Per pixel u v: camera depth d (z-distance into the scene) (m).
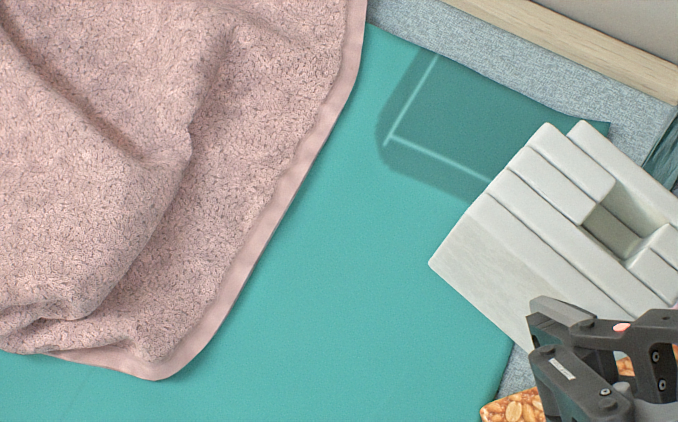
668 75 0.691
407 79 0.674
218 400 0.609
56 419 0.607
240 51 0.667
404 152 0.660
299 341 0.620
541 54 0.684
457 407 0.606
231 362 0.617
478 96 0.669
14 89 0.641
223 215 0.641
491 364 0.614
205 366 0.616
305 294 0.629
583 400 0.353
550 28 0.704
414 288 0.629
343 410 0.605
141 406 0.607
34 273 0.586
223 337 0.621
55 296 0.584
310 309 0.626
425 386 0.610
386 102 0.669
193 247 0.636
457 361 0.615
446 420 0.603
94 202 0.610
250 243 0.634
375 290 0.630
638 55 0.696
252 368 0.615
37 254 0.593
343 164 0.656
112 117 0.664
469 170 0.655
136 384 0.611
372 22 0.694
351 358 0.616
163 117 0.649
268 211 0.641
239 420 0.604
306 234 0.643
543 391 0.390
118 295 0.616
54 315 0.599
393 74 0.675
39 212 0.610
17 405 0.610
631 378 0.403
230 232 0.638
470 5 0.711
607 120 0.668
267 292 0.629
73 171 0.623
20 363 0.617
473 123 0.664
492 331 0.620
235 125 0.663
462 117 0.666
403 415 0.604
